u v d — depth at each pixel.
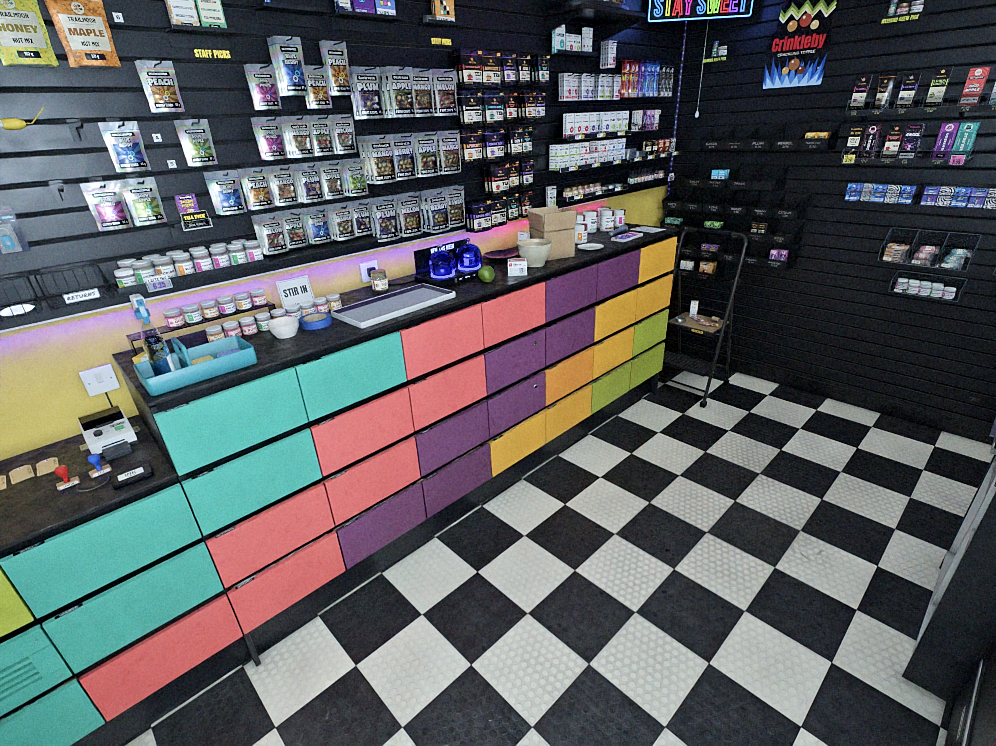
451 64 2.169
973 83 2.304
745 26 2.995
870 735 1.565
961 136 2.390
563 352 2.571
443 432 2.143
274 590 1.792
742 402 3.375
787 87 2.945
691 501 2.542
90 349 1.615
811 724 1.600
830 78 2.793
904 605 1.961
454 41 2.147
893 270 2.884
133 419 1.730
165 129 1.563
